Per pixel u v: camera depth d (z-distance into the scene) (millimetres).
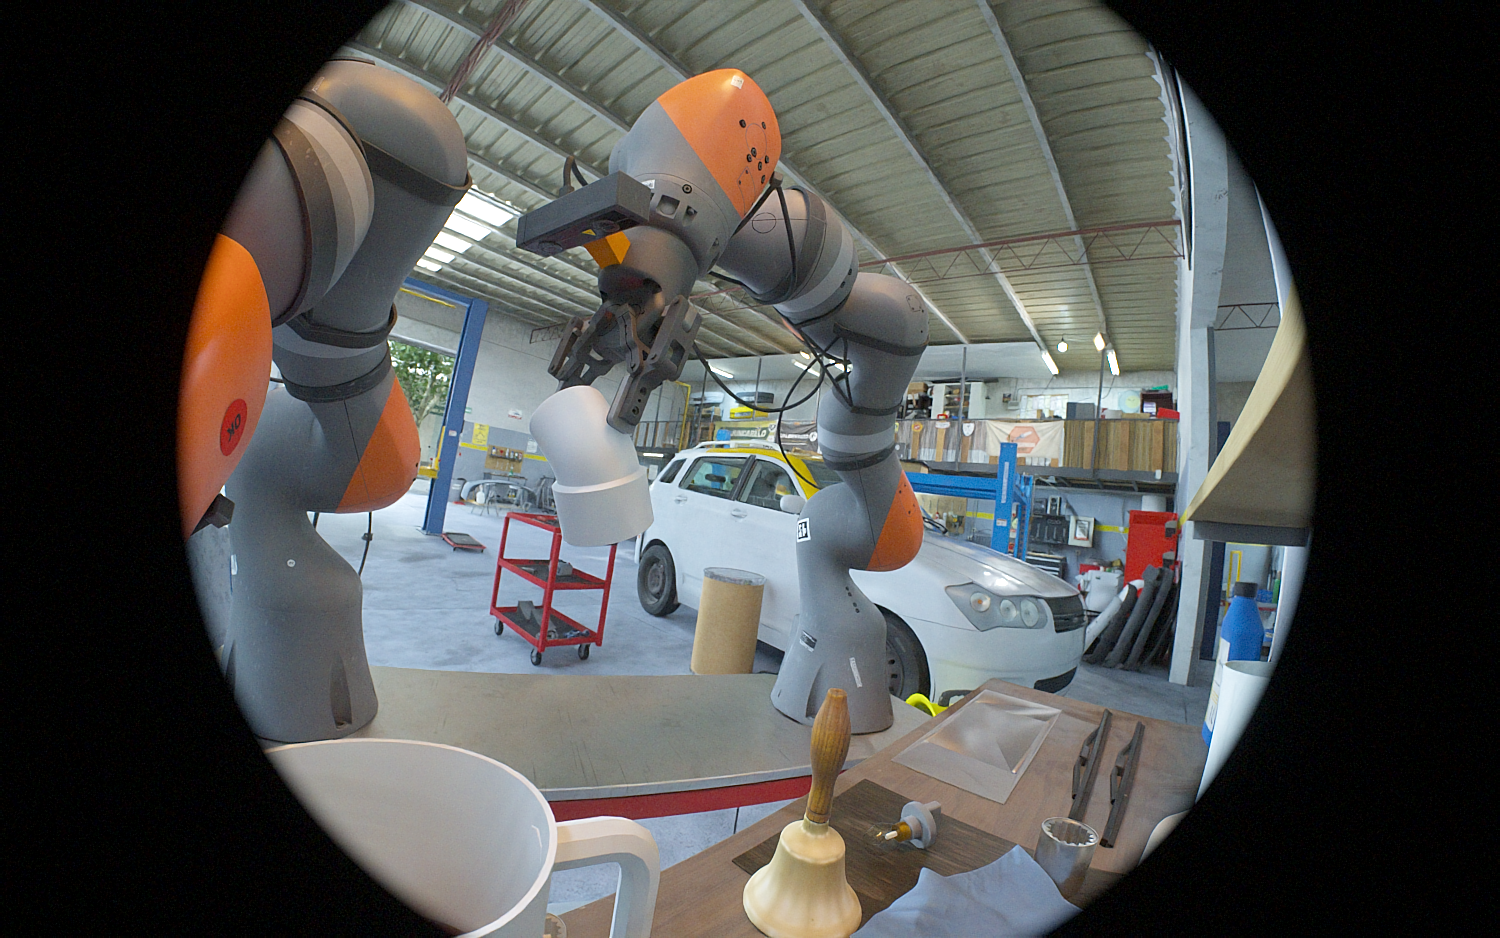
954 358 10477
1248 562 7407
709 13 3542
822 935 269
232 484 506
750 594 3100
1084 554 9343
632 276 377
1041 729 668
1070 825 347
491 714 702
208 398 142
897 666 2567
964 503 11133
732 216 429
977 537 10828
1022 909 296
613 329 388
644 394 354
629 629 3871
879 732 850
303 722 500
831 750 303
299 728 493
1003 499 5413
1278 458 240
